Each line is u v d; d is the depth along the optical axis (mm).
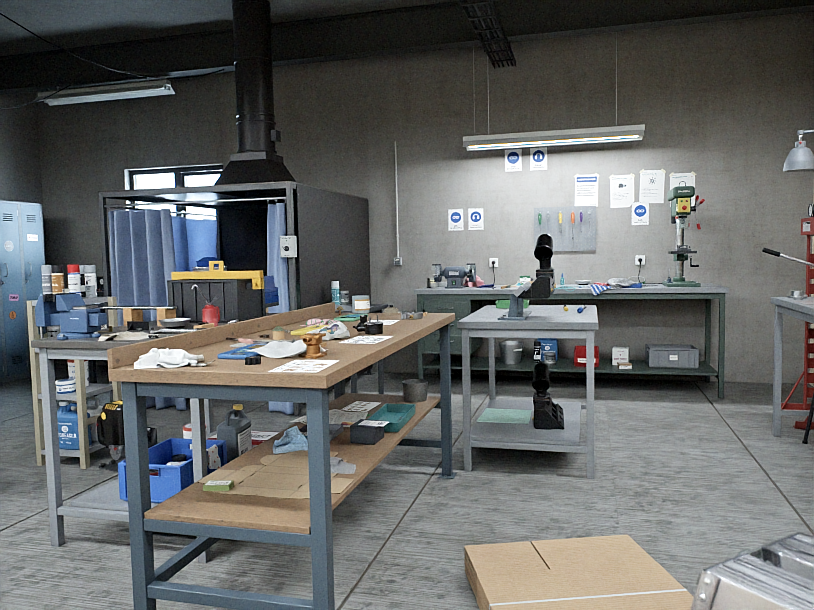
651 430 4548
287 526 1982
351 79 6828
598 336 6388
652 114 6112
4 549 2891
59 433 4036
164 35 6558
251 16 5623
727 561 778
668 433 4466
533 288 3660
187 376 1997
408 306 6856
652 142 6130
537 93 6361
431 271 6765
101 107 7622
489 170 6535
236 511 2102
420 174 6717
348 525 3067
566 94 6293
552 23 5699
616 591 2222
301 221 5224
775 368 4314
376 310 5448
